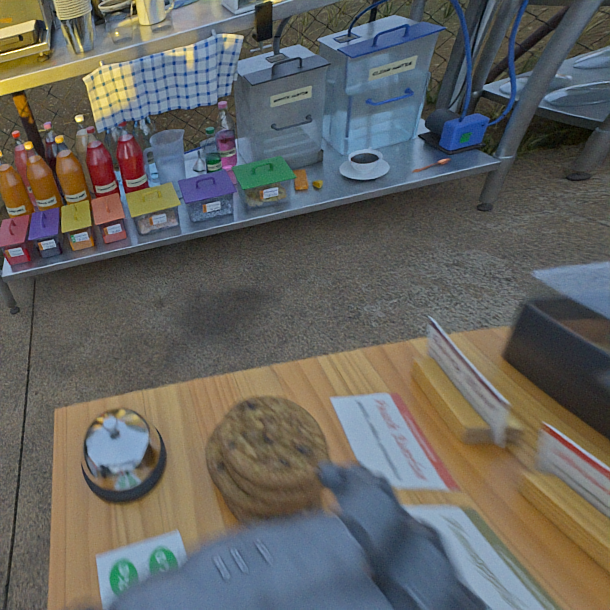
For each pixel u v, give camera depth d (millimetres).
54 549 439
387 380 493
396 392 481
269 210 1684
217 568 163
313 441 392
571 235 1587
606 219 1615
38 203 1916
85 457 461
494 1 1698
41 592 1116
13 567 1168
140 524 438
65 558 432
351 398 484
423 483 418
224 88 1343
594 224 1606
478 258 1578
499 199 1766
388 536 188
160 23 1386
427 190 1887
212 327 1589
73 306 1827
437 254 1625
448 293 1495
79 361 1606
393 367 502
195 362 1496
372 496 195
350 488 216
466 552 386
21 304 1908
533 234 1614
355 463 230
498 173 1646
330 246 1765
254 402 428
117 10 1543
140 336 1630
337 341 1443
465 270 1551
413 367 484
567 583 378
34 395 1540
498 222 1682
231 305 1646
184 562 168
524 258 1547
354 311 1515
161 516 440
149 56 1265
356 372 506
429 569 190
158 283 1818
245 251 1848
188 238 1701
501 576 378
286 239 1849
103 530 441
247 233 1930
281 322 1543
